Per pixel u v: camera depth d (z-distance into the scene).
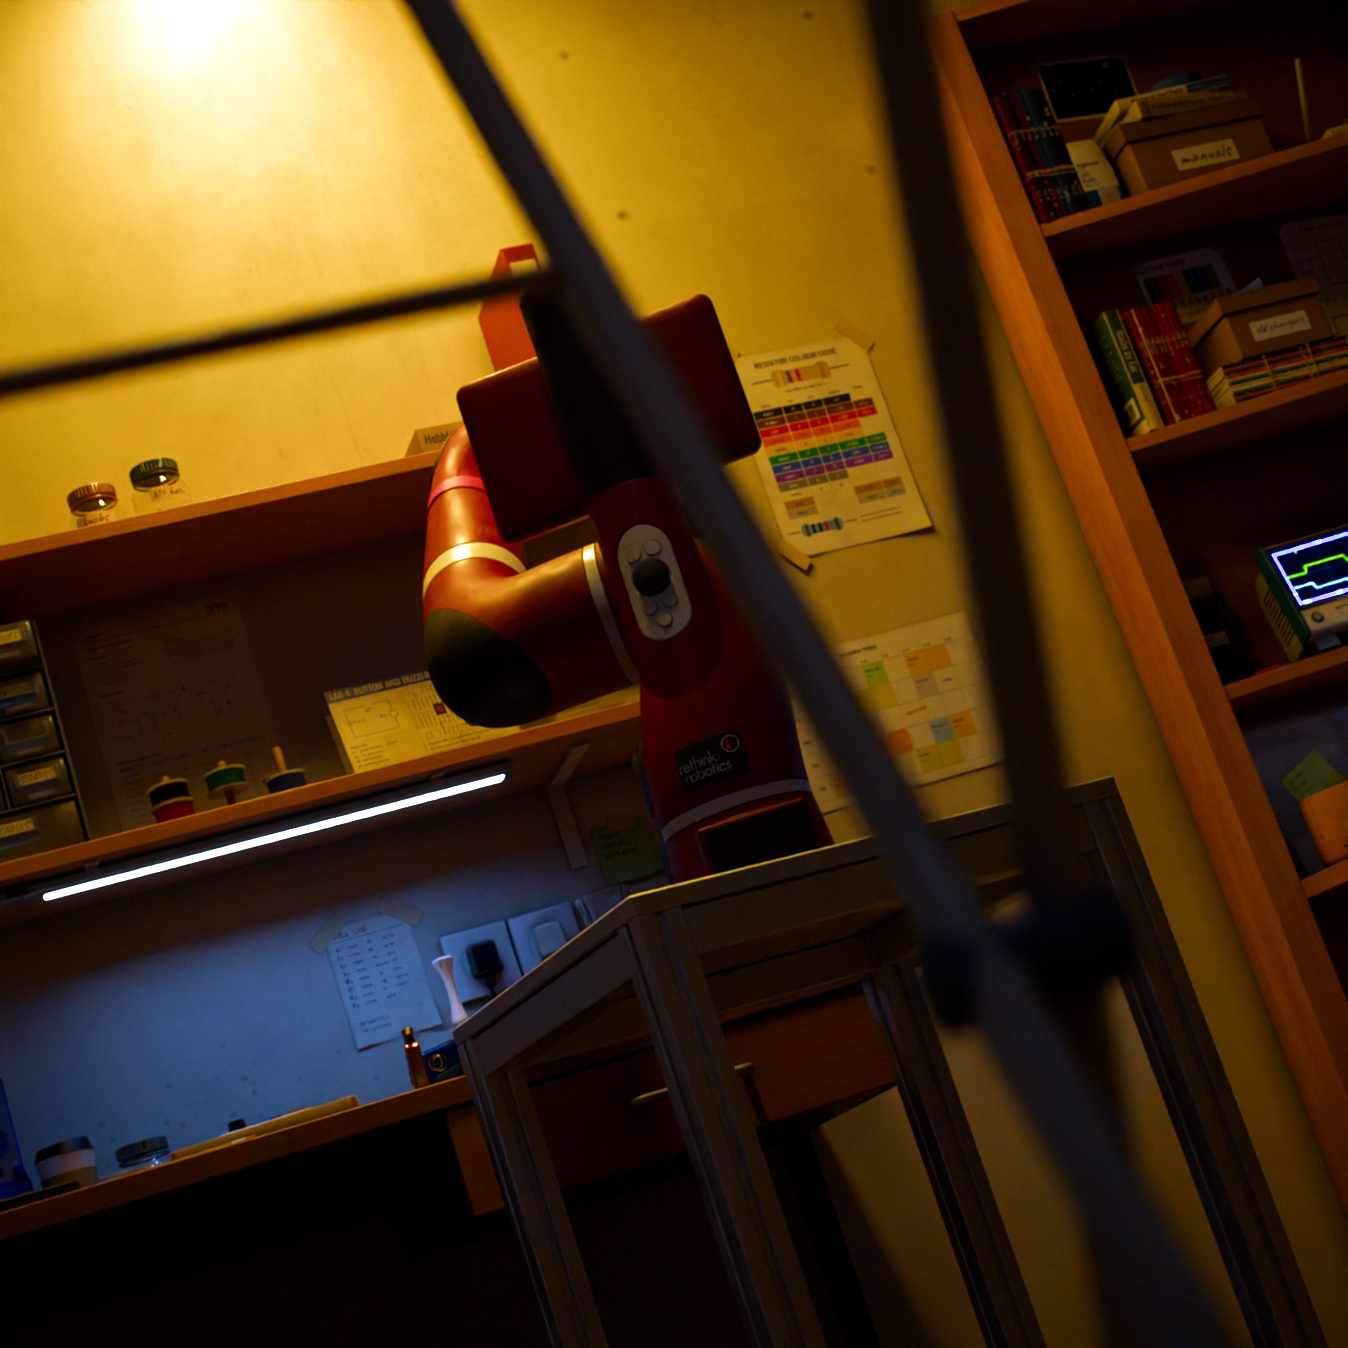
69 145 3.111
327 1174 2.210
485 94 0.525
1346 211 3.515
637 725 2.810
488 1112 2.068
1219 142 3.336
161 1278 2.612
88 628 2.899
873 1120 2.914
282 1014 2.797
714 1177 1.694
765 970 2.214
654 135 3.315
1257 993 3.085
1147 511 3.146
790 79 3.397
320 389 3.074
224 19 3.225
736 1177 1.692
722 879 1.776
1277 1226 1.850
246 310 3.088
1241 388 3.200
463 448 2.484
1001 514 0.379
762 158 3.342
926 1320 2.846
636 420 0.465
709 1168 1.699
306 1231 2.663
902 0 0.368
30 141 3.100
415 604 3.005
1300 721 3.211
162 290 3.071
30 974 2.748
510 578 2.195
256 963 2.811
